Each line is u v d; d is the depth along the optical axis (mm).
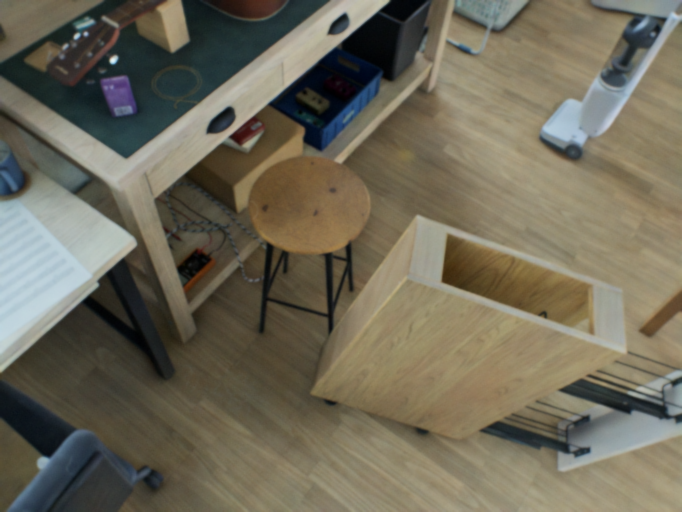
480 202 2363
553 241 2280
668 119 2684
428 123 2585
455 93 2698
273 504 1716
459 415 1605
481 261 1242
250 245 2002
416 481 1773
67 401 1843
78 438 900
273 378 1921
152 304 2040
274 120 2093
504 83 2754
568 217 2347
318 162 1632
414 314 1206
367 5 1783
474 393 1467
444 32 2447
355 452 1808
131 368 1912
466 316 1172
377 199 2342
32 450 1304
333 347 1586
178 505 1700
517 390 1403
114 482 1016
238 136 1977
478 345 1260
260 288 2097
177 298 1762
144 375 1902
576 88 2763
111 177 1212
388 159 2459
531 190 2412
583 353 1199
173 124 1297
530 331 1170
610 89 2283
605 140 2590
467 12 2982
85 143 1254
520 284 1282
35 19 1461
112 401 1851
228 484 1738
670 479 1818
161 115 1304
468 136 2556
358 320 1392
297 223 1517
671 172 2509
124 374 1900
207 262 1911
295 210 1540
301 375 1932
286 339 1997
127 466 1309
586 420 1754
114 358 1927
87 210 1320
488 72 2789
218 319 2023
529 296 1313
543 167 2484
